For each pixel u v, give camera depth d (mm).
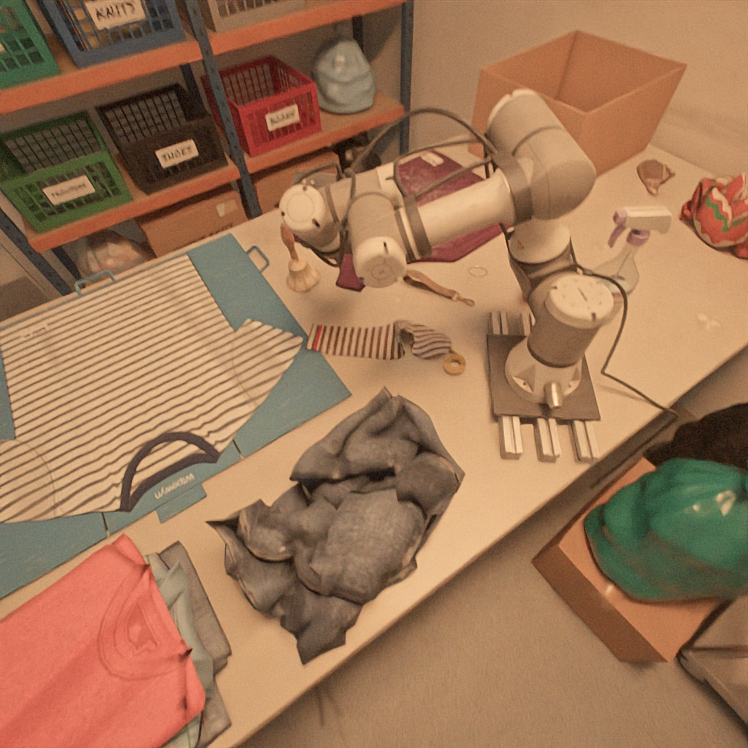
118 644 519
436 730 1173
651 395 775
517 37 1467
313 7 1552
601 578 1130
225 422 766
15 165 1678
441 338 850
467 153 1271
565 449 723
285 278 995
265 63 1935
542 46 1172
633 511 1019
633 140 1150
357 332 885
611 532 1050
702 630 1156
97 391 817
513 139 483
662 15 1102
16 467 733
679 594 1001
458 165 1207
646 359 820
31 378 842
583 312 580
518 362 725
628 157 1202
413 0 1708
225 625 596
